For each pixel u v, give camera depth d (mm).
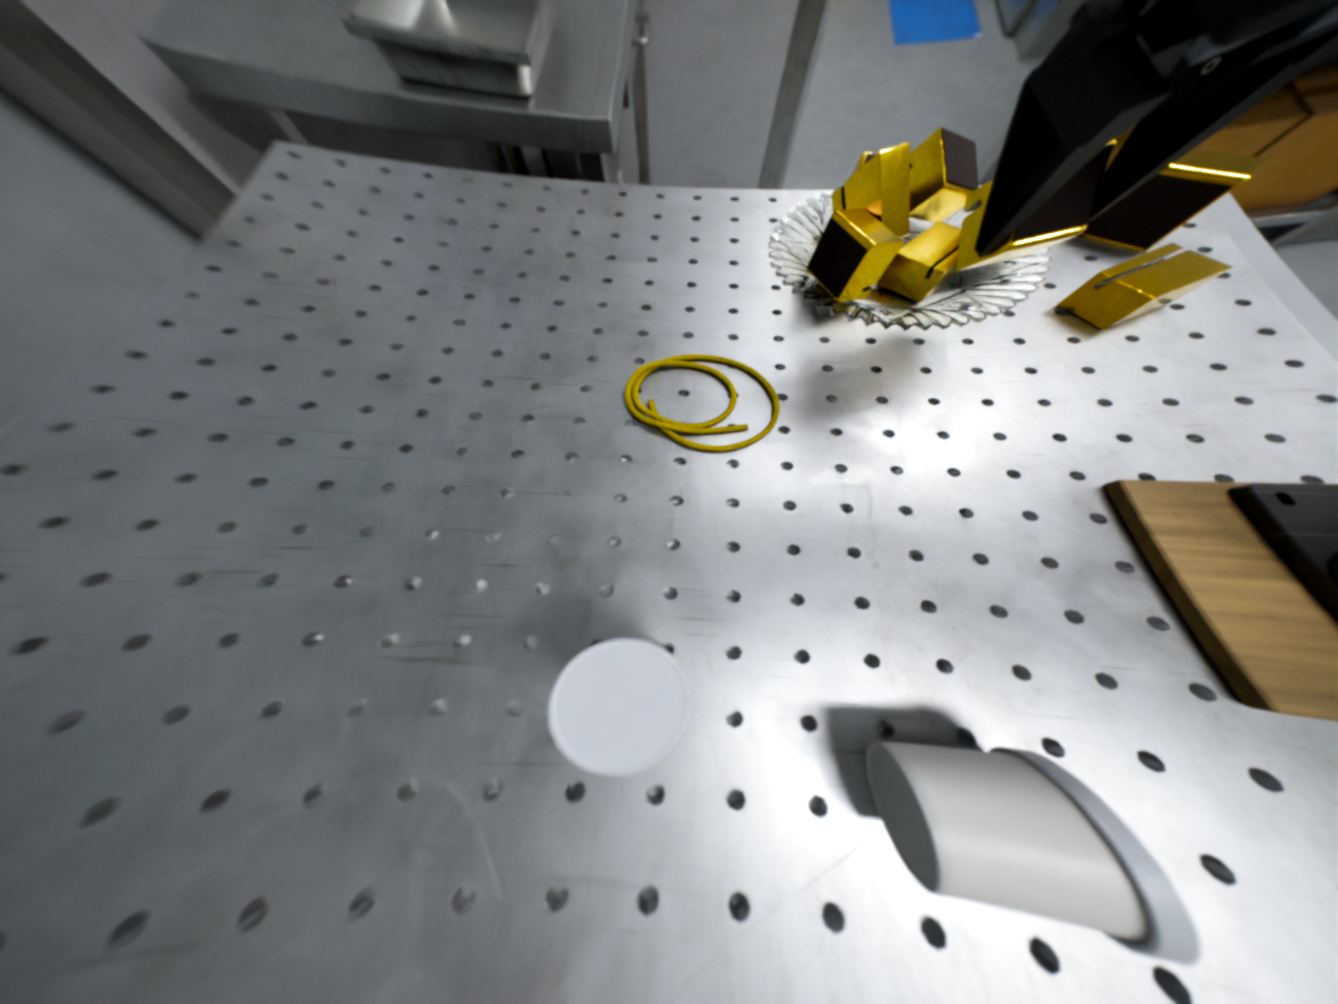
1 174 547
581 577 303
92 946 227
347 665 275
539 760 252
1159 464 355
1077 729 266
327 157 536
